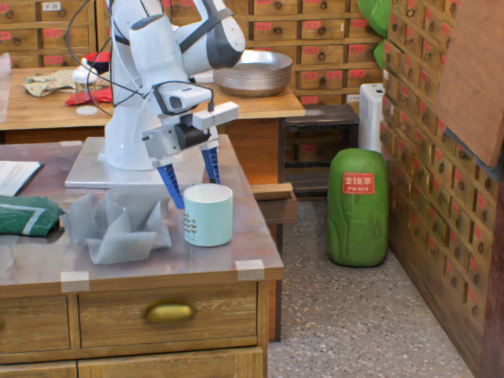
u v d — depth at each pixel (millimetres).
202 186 2043
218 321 1983
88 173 2303
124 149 2317
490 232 3145
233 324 1990
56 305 1917
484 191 3173
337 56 4415
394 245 4154
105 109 3069
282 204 3212
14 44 4180
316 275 4001
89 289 1883
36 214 2059
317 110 4339
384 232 4006
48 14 4163
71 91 3211
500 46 2738
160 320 1933
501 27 2744
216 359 1987
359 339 3567
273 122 3248
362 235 3987
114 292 1926
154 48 1943
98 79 3231
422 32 3660
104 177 2282
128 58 2220
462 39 2985
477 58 2872
